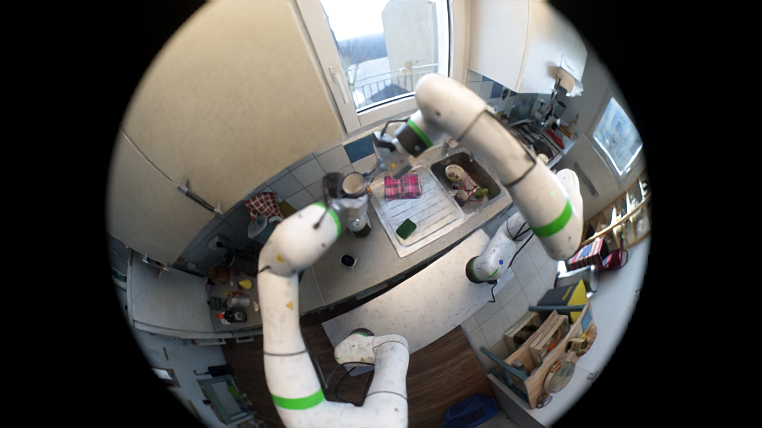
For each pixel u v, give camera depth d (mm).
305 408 135
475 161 934
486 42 336
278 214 876
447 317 675
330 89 497
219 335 705
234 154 253
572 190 201
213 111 155
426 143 389
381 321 726
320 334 1380
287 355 205
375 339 526
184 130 130
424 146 399
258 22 73
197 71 70
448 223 792
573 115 786
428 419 700
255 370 1131
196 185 231
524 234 477
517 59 280
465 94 205
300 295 748
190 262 716
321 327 1416
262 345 1333
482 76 609
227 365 1049
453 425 523
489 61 412
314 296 737
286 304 275
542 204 196
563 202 170
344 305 1500
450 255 815
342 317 762
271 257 261
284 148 316
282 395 138
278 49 140
